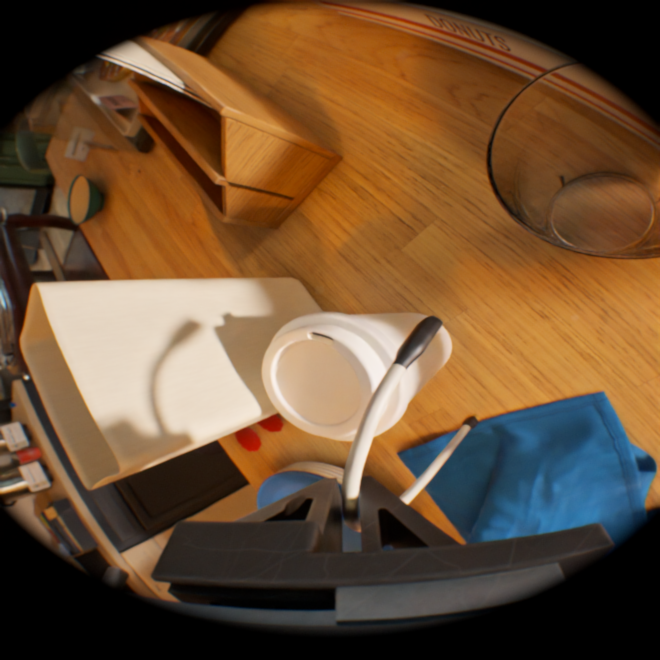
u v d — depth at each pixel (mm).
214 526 69
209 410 192
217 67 320
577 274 218
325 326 185
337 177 309
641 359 203
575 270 219
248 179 269
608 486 212
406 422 309
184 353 208
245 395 214
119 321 195
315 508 87
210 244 424
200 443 235
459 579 53
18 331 1173
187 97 369
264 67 335
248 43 342
